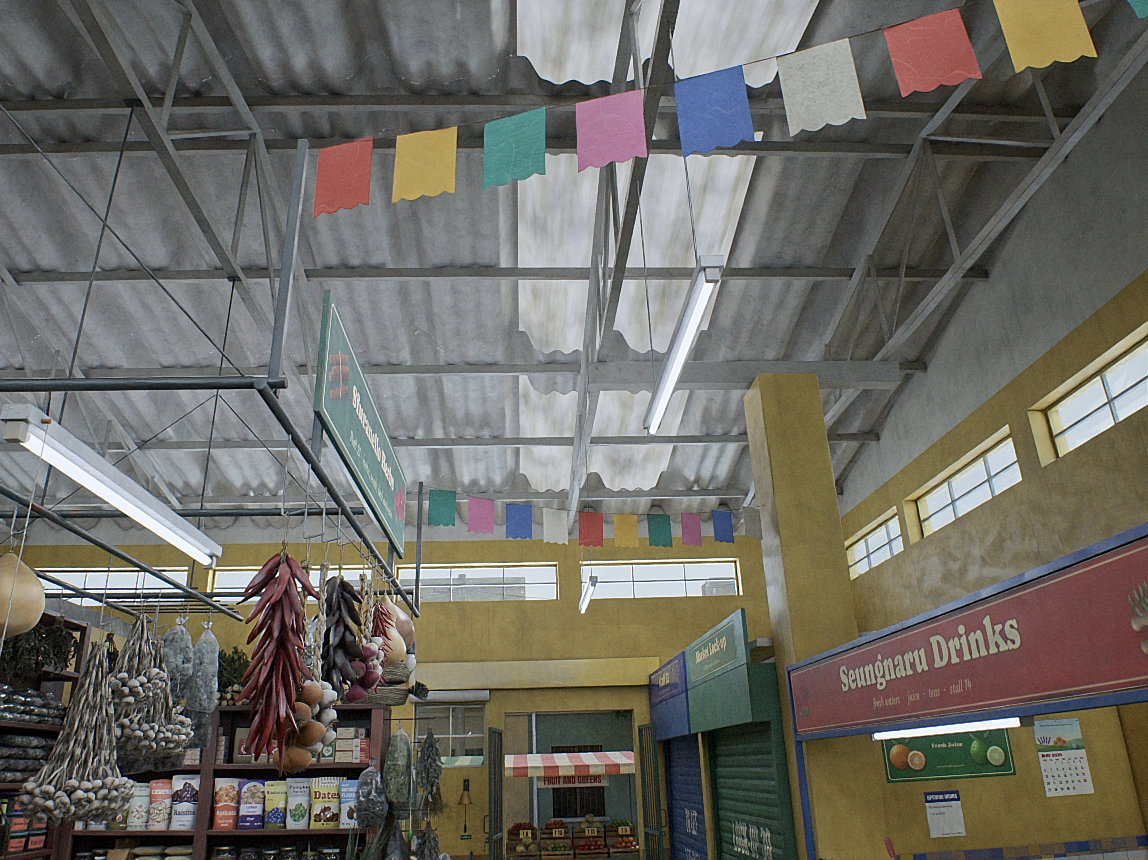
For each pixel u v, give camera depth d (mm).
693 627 9214
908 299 6776
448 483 9129
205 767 5296
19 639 3076
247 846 5395
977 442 6322
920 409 7243
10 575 2187
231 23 4096
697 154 5093
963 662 2749
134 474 8592
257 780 5351
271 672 1716
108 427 7179
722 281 6522
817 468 5133
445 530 9527
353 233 5693
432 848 5213
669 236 5810
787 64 1714
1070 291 5187
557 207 5545
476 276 5938
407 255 6154
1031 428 5628
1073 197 5130
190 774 5551
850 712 3718
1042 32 1568
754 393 5453
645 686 8945
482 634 9089
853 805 4381
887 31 1668
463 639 9059
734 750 6019
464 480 8649
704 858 6894
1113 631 2025
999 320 5999
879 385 5611
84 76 4588
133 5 3913
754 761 5496
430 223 5624
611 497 8901
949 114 4802
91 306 6264
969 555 6446
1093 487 4993
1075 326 5145
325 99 4627
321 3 3976
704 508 9464
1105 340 4869
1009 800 4545
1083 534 5088
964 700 2740
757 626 9247
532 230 5849
